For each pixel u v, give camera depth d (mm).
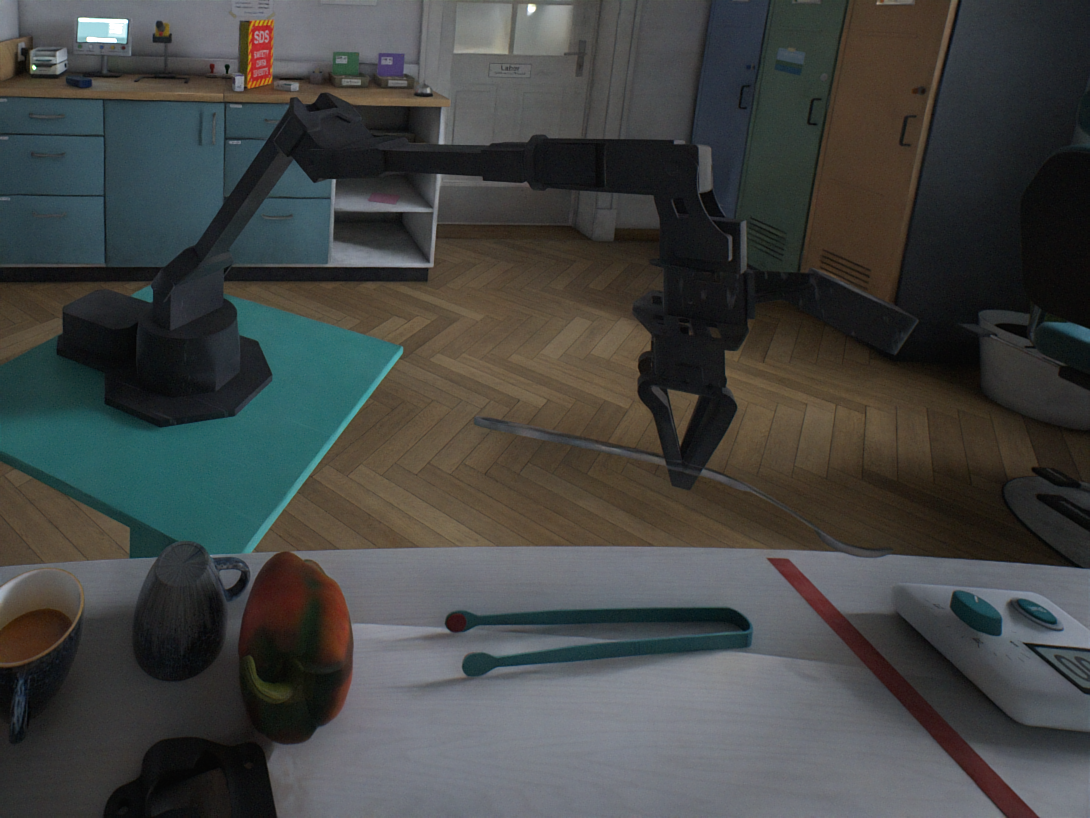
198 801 399
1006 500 2009
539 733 440
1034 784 451
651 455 478
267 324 1007
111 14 3457
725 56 3542
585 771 423
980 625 508
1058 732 482
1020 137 2588
